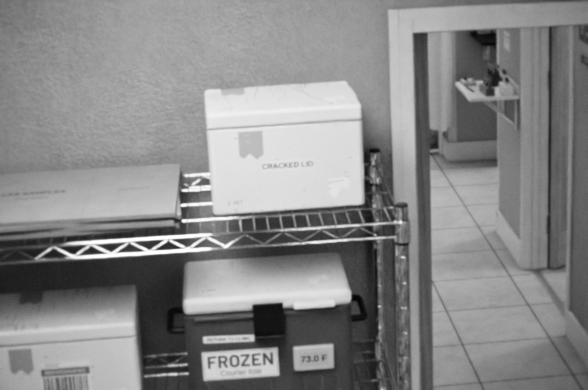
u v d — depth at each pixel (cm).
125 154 274.5
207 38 268.9
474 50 905.2
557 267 709.1
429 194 296.8
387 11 270.2
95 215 239.2
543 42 676.3
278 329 252.5
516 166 715.1
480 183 872.1
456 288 690.6
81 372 253.2
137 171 266.6
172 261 282.0
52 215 240.4
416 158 284.4
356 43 271.6
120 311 257.4
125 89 270.5
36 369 252.0
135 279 282.5
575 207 597.2
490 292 682.7
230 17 268.0
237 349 254.8
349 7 269.4
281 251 283.3
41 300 264.7
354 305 288.3
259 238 282.1
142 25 267.0
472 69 908.9
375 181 275.8
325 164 245.1
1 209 245.4
